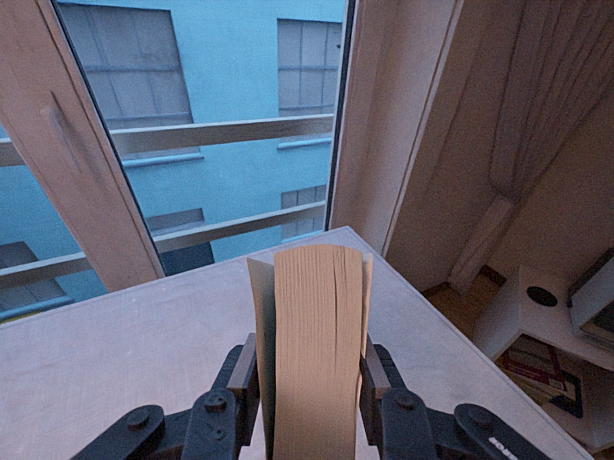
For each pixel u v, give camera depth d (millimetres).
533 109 848
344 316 100
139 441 65
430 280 1478
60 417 311
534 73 751
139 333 399
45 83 523
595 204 1191
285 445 92
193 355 376
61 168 628
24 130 563
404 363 381
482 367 381
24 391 331
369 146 991
